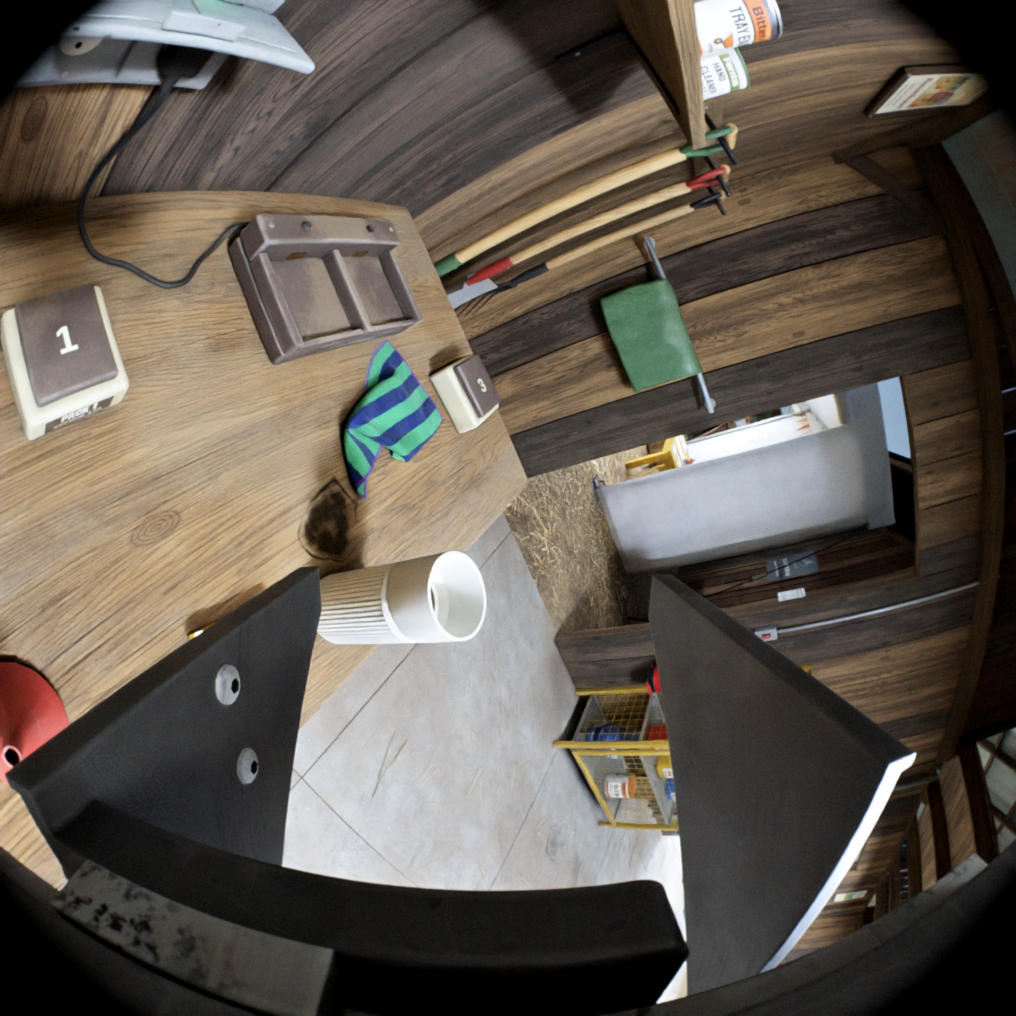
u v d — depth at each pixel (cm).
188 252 39.1
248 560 41.3
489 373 212.4
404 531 61.4
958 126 58.0
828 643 193.8
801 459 295.3
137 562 31.4
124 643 28.6
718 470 327.6
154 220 35.1
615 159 89.5
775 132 85.0
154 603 32.0
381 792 140.4
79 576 26.5
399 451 61.3
